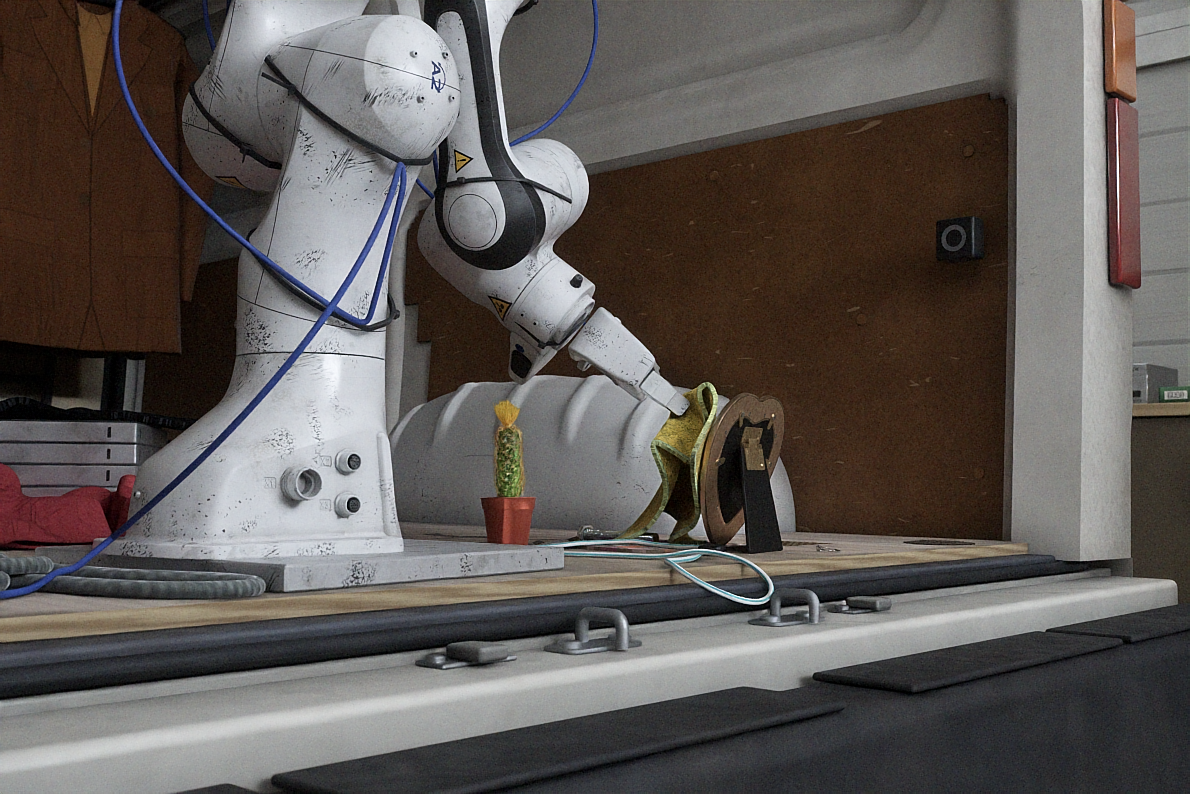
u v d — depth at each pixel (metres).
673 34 1.997
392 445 2.028
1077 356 1.463
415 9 2.370
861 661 0.980
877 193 1.707
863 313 1.706
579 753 0.640
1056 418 1.471
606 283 2.027
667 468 1.241
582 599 0.898
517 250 1.166
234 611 0.734
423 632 0.776
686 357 1.902
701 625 0.986
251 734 0.598
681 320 1.917
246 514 0.863
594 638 0.900
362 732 0.643
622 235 2.012
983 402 1.575
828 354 1.735
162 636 0.673
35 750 0.529
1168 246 4.132
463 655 0.763
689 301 1.910
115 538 0.837
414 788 0.566
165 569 0.850
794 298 1.783
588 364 1.295
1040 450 1.480
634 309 1.982
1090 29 1.508
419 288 2.342
